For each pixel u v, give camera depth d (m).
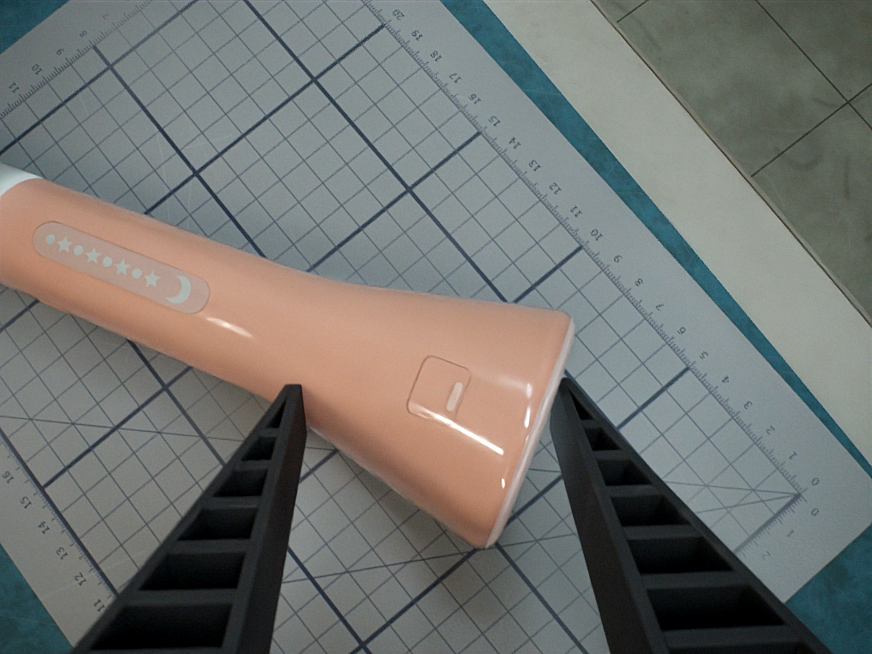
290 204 0.229
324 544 0.215
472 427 0.156
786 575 0.209
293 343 0.175
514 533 0.213
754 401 0.216
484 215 0.227
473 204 0.227
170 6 0.240
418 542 0.214
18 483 0.221
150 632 0.118
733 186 0.230
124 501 0.219
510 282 0.223
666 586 0.118
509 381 0.157
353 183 0.230
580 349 0.220
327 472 0.218
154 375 0.224
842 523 0.210
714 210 0.229
